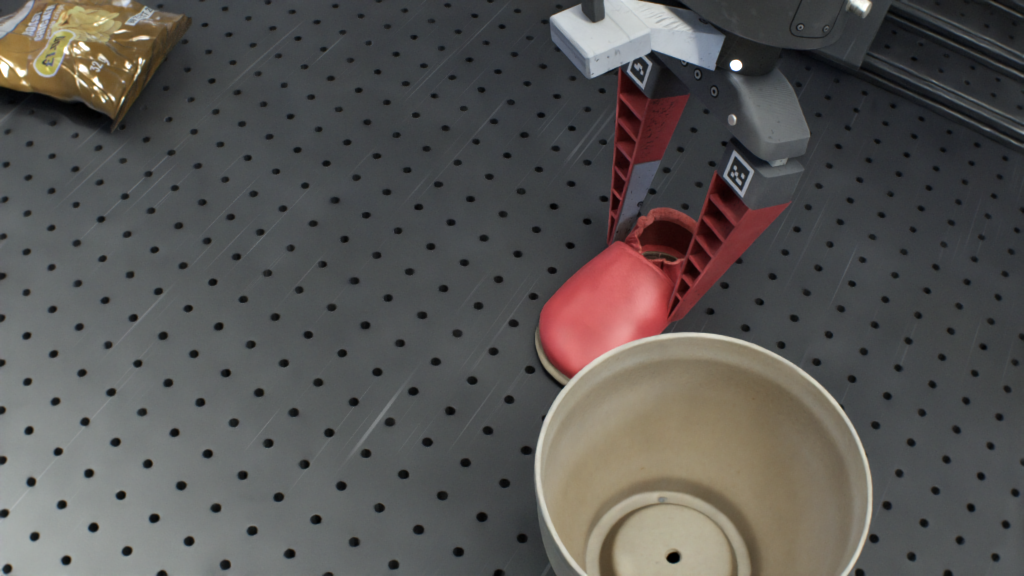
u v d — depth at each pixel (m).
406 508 0.608
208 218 0.732
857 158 0.812
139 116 0.791
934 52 0.908
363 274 0.711
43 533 0.578
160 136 0.779
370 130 0.794
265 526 0.594
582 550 0.580
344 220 0.738
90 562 0.570
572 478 0.579
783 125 0.561
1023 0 0.947
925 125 0.844
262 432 0.632
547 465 0.541
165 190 0.746
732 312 0.711
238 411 0.640
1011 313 0.726
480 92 0.827
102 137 0.775
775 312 0.713
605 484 0.599
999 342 0.709
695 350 0.567
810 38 0.526
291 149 0.778
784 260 0.742
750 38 0.524
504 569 0.589
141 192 0.743
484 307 0.700
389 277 0.710
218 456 0.619
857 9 0.523
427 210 0.749
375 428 0.639
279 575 0.576
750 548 0.595
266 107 0.804
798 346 0.696
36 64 0.764
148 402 0.638
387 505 0.608
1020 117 0.831
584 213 0.756
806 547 0.556
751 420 0.587
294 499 0.606
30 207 0.729
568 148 0.795
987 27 0.946
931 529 0.616
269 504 0.603
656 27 0.526
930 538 0.612
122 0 0.809
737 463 0.600
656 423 0.599
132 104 0.799
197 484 0.607
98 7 0.803
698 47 0.552
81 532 0.581
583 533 0.585
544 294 0.710
